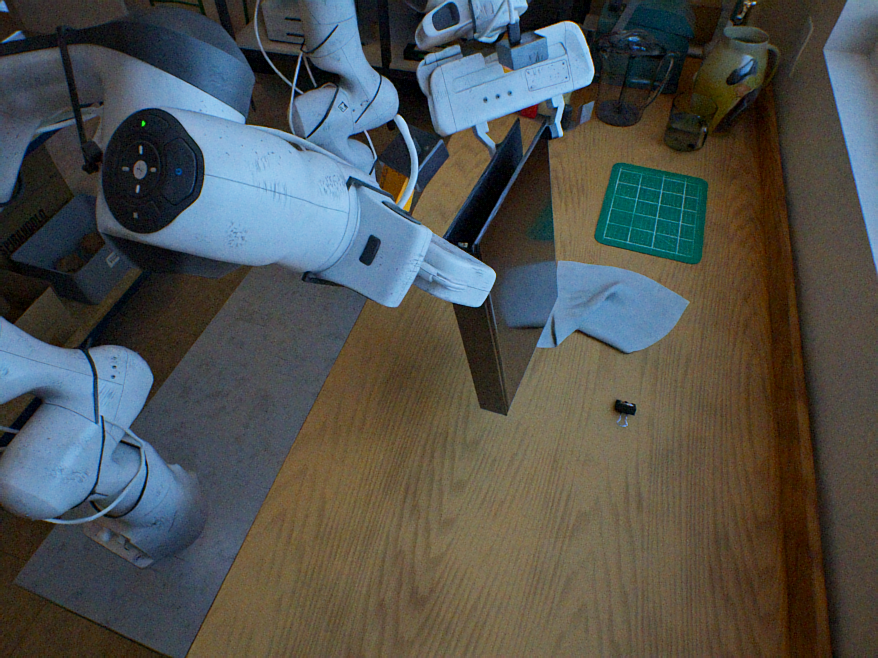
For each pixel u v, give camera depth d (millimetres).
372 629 744
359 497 856
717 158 1375
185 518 984
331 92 1213
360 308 1351
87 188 2797
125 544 973
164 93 372
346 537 819
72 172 2881
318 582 780
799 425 845
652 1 1442
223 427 1157
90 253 2192
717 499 848
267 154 339
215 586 967
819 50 1212
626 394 963
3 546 1712
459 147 1409
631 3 1392
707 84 1339
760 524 824
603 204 1265
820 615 683
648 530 821
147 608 946
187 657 724
